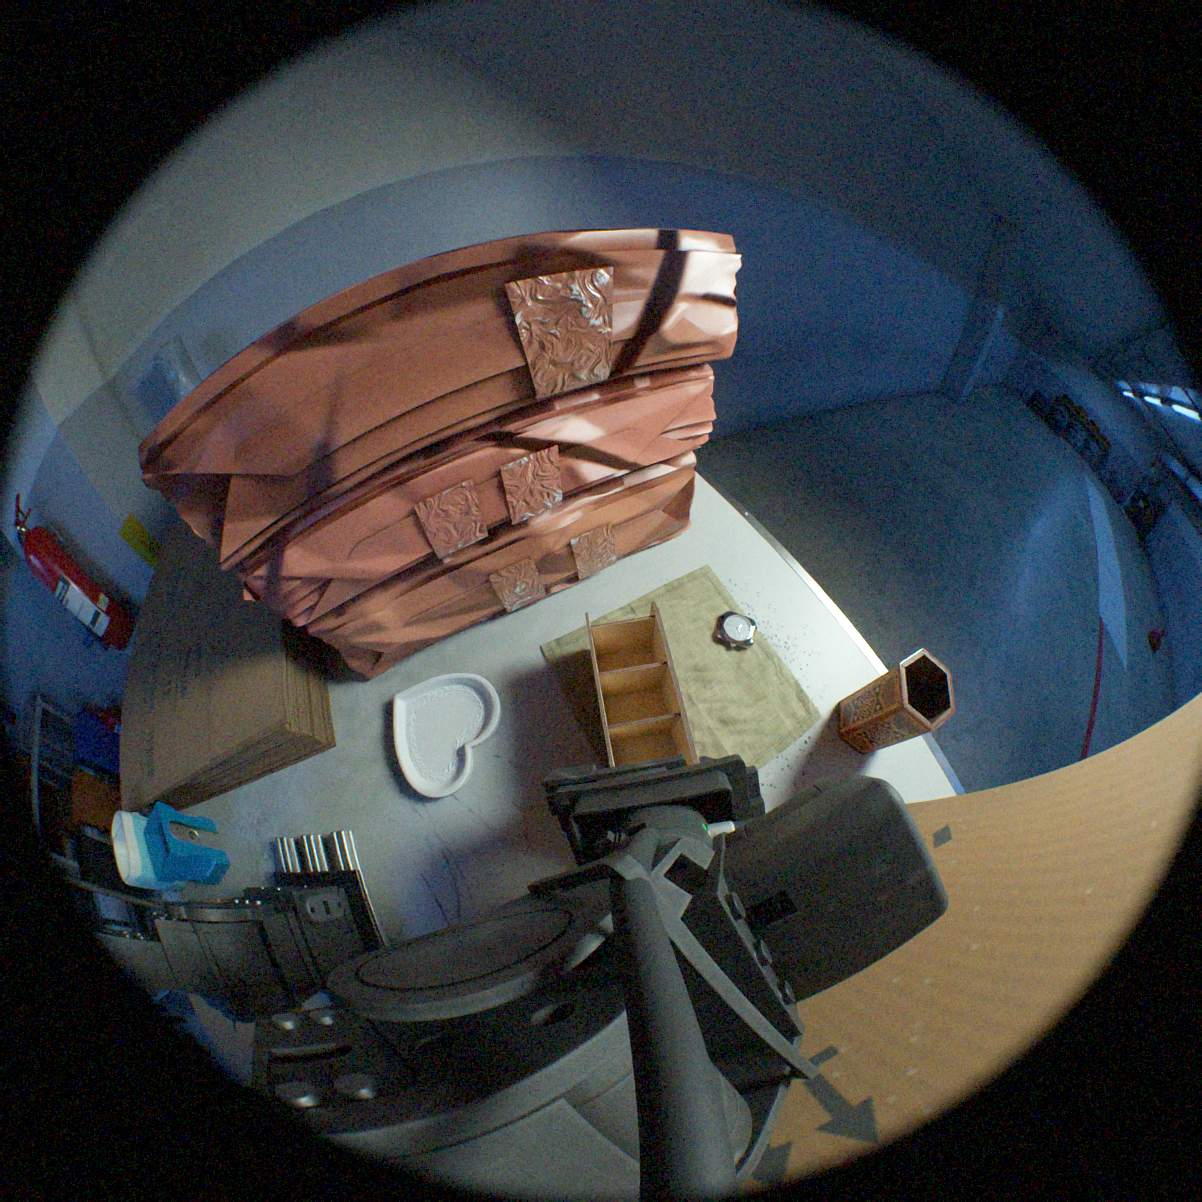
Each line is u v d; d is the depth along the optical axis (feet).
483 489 0.785
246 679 0.776
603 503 1.092
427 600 0.969
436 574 0.957
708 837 0.449
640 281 0.546
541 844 0.832
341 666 1.130
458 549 0.870
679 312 0.633
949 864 0.365
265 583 0.597
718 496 1.548
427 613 0.998
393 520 0.710
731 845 0.319
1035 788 0.304
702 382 0.898
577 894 0.203
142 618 0.910
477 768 0.953
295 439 0.426
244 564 0.554
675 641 1.167
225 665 0.797
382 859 0.761
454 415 0.598
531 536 1.008
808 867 0.202
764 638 1.158
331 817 0.813
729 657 1.127
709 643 1.157
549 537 1.045
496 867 0.787
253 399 0.332
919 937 0.246
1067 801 0.186
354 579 0.755
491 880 0.763
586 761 0.969
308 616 0.750
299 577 0.653
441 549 0.835
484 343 0.511
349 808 0.842
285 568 0.609
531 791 0.919
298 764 0.900
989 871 0.249
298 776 0.875
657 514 1.204
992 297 4.730
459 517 0.796
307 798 0.835
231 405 0.308
